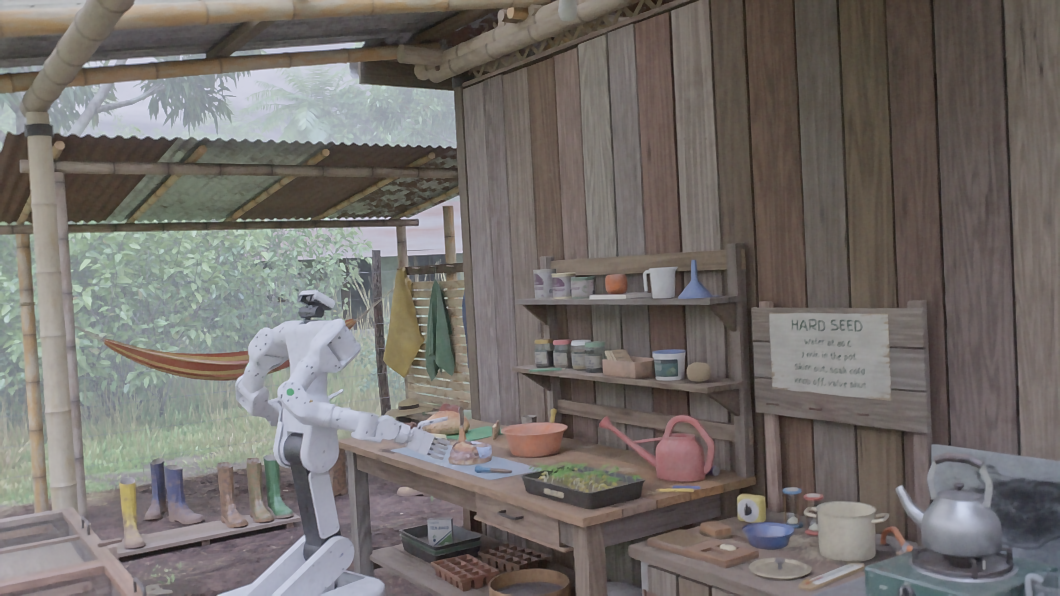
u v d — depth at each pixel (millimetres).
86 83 3872
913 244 2662
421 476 3746
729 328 3163
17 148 5067
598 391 3914
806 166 2956
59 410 3723
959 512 2159
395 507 6323
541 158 4153
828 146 2882
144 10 3062
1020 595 2084
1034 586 2118
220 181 6374
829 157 2881
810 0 2904
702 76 3306
